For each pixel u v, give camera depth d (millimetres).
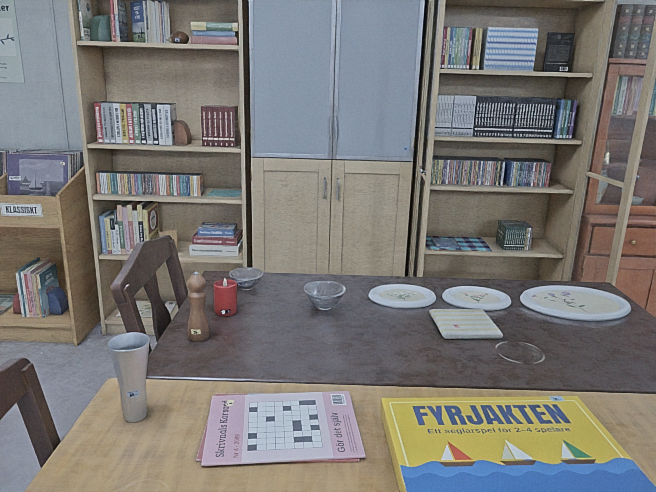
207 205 3140
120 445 1004
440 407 1070
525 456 939
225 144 2781
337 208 2799
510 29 2605
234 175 3087
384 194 2782
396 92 2634
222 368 1290
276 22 2546
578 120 2764
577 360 1374
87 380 2604
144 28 2639
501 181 2833
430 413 1050
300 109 2662
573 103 2706
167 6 2697
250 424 1060
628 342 1476
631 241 2768
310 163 2732
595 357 1391
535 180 2834
